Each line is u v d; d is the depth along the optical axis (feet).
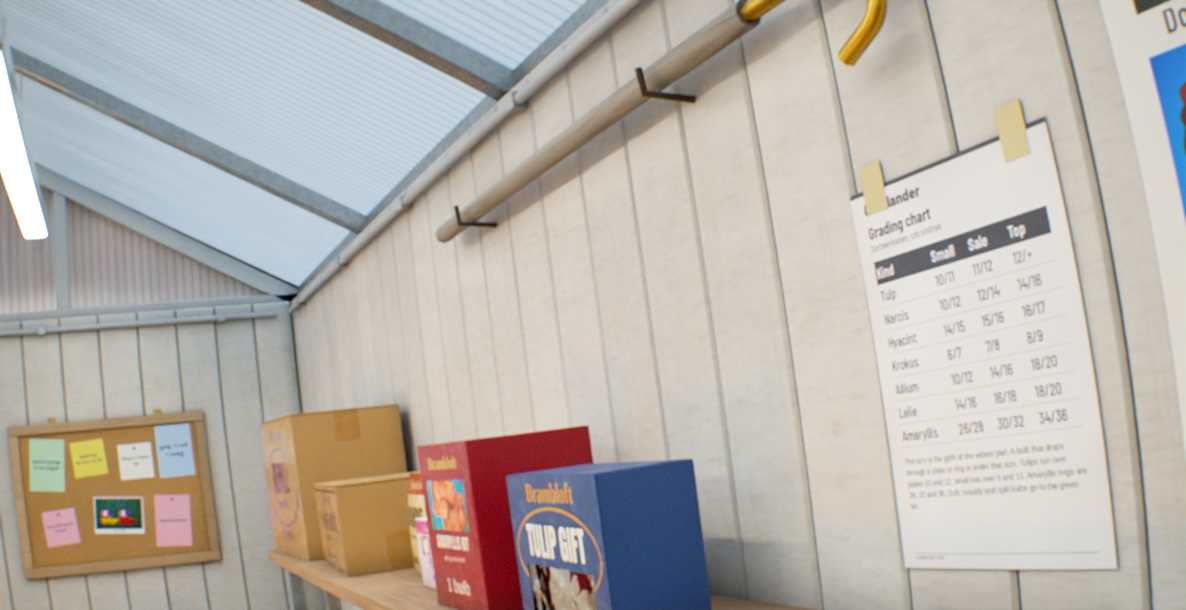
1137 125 1.837
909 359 2.507
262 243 9.183
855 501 2.735
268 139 6.748
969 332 2.316
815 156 2.793
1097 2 1.891
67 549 8.637
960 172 2.302
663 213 3.540
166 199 8.873
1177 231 1.774
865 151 2.607
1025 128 2.109
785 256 2.952
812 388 2.880
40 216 7.334
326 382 8.704
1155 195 1.815
